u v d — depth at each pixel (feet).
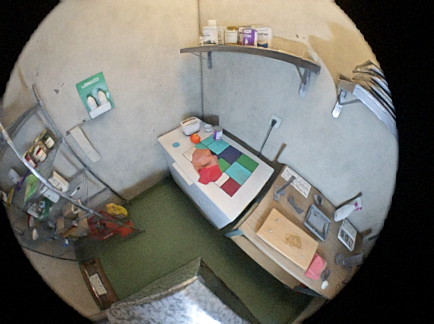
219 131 3.194
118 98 2.346
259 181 2.434
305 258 0.899
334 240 0.853
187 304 0.645
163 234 3.862
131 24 1.362
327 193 1.634
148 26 1.620
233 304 0.924
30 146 0.888
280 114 2.174
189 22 2.037
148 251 3.294
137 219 4.252
